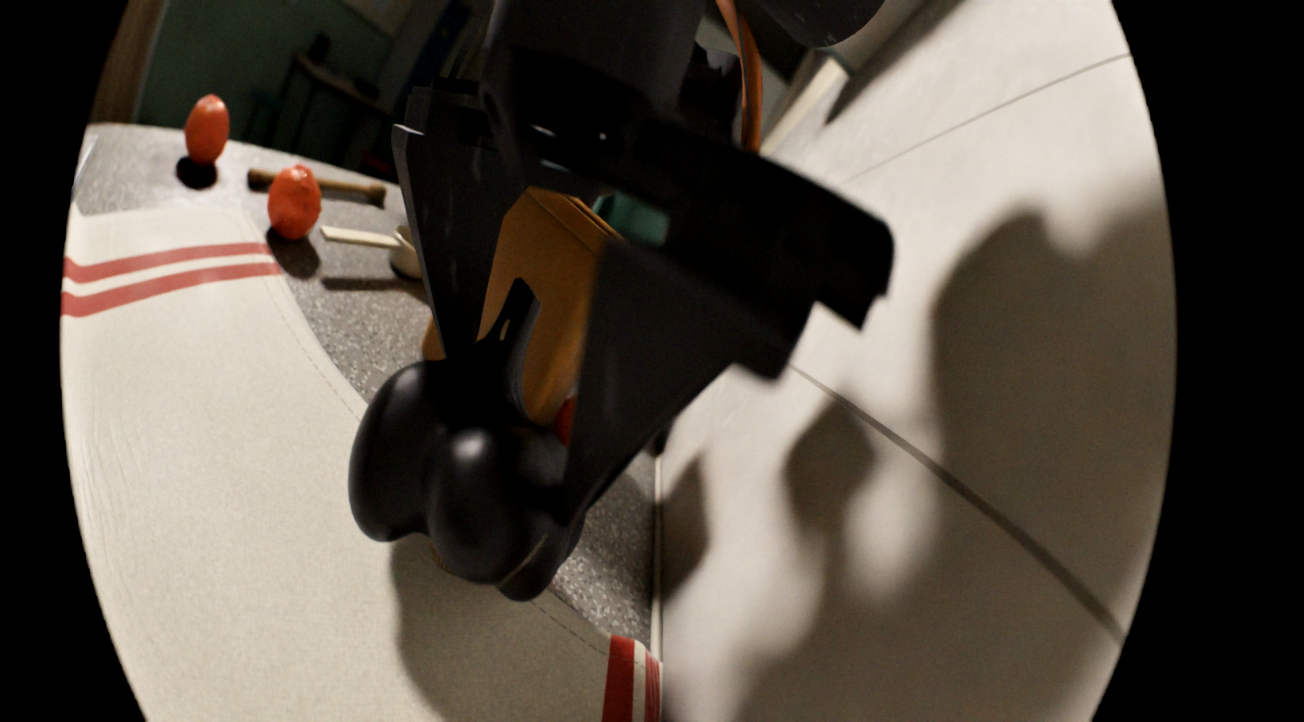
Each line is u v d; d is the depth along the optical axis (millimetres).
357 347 170
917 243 124
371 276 232
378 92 1983
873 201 186
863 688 57
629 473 308
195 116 92
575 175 97
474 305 134
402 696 70
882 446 100
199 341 74
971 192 92
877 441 104
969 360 73
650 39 62
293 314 136
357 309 193
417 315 248
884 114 217
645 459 357
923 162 139
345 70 1854
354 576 86
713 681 110
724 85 112
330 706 50
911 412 92
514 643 114
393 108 2197
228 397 78
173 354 58
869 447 106
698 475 255
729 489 198
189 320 72
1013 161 67
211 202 114
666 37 64
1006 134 73
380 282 237
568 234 187
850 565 87
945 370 83
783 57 2149
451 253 118
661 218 382
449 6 2062
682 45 69
